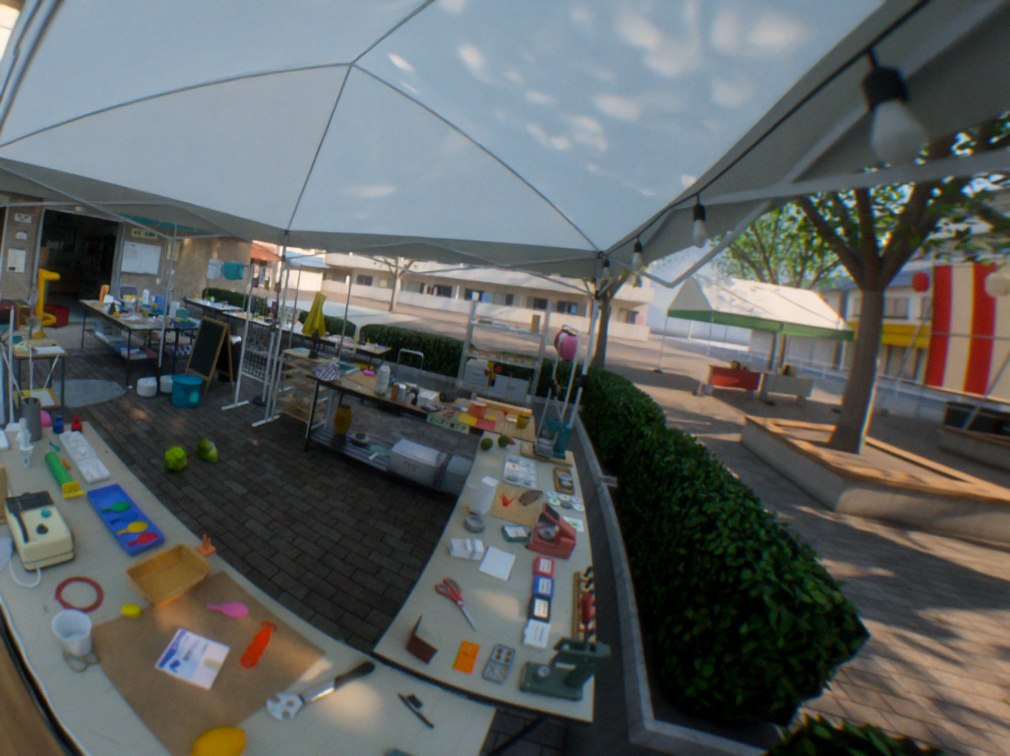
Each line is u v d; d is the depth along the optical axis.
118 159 2.067
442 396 2.332
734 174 0.301
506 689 0.267
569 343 2.288
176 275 7.688
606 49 0.464
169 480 2.094
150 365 4.530
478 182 1.948
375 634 0.973
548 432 1.396
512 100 0.990
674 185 0.628
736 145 0.272
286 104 1.925
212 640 0.506
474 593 0.611
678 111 0.400
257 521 1.797
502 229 2.195
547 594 0.506
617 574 0.607
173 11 0.688
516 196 1.870
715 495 0.342
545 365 3.190
